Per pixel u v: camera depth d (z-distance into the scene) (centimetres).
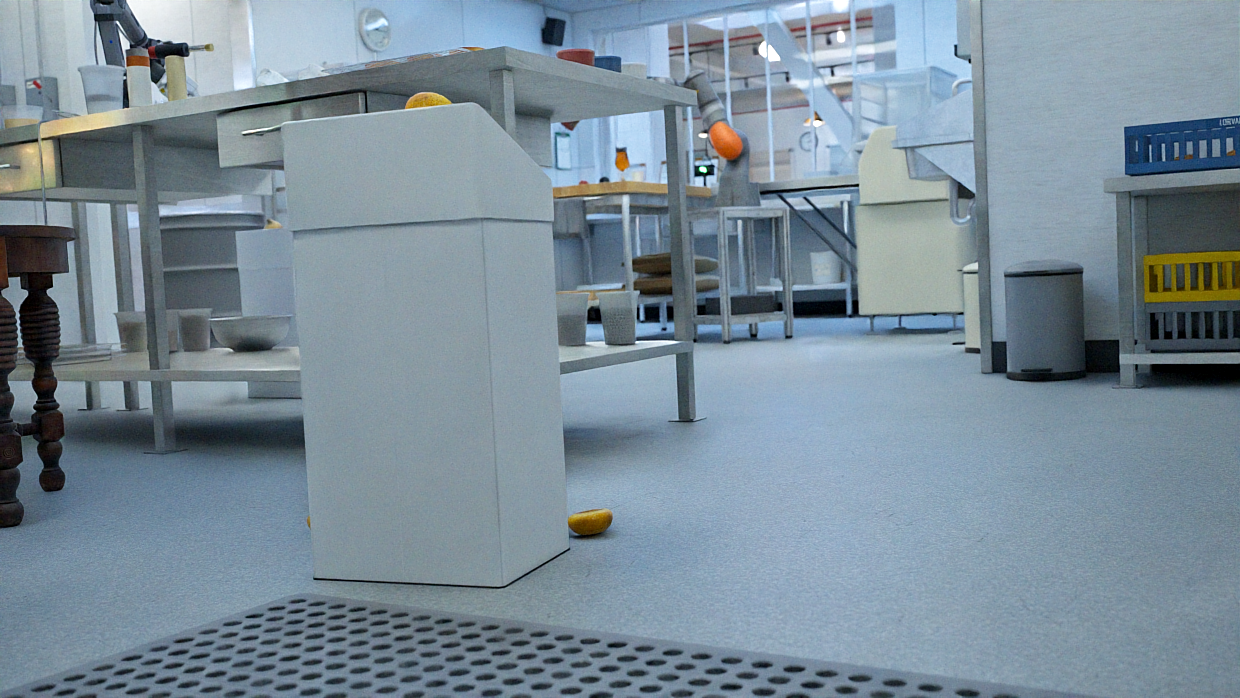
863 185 662.8
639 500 221.5
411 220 163.4
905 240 658.3
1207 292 350.6
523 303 171.5
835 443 279.2
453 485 164.6
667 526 197.8
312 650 137.5
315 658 132.8
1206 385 357.3
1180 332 390.5
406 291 164.9
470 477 163.6
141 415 426.2
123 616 158.7
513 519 166.7
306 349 171.1
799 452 268.5
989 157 422.2
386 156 164.0
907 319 832.7
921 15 921.9
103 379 331.1
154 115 308.7
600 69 288.1
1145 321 359.5
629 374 496.2
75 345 377.9
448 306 162.8
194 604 163.0
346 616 149.4
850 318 888.8
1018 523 187.2
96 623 155.9
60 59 661.2
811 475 238.7
